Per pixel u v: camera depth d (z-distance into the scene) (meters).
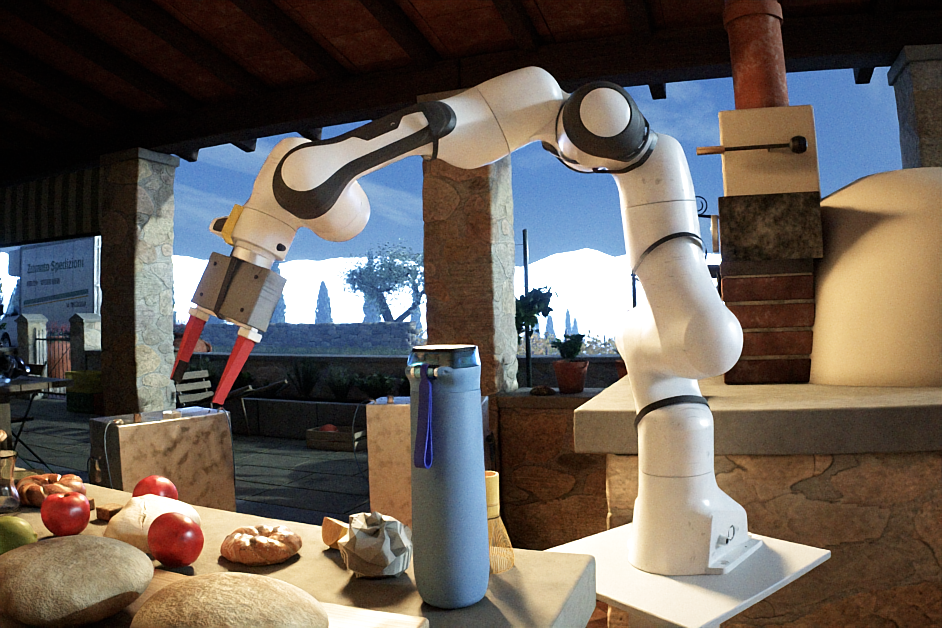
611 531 1.098
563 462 3.047
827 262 1.571
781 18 1.971
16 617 0.436
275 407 6.259
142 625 0.407
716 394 1.458
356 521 0.684
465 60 3.347
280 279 0.925
